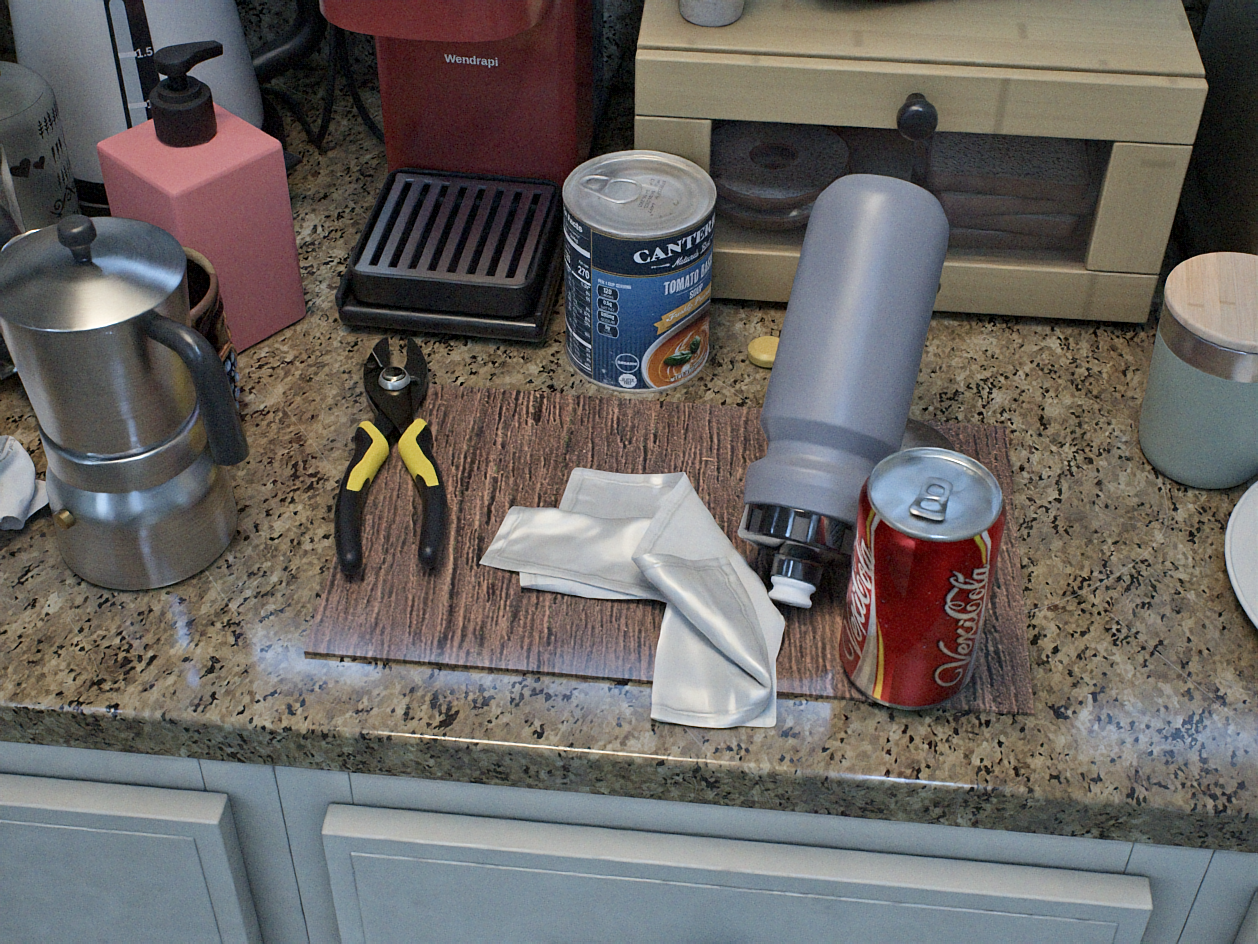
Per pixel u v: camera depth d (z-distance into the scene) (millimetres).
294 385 1018
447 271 1033
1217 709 841
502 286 1018
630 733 825
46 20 1060
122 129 1095
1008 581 901
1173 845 817
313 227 1142
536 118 1080
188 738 838
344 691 842
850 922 854
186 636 868
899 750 820
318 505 941
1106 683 853
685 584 859
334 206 1161
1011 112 971
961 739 825
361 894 881
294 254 1032
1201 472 946
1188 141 974
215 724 829
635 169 997
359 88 1279
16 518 925
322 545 918
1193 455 940
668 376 1014
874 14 1005
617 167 998
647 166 1000
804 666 855
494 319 1037
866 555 785
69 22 1055
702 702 835
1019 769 812
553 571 894
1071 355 1050
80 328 777
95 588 892
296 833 887
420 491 931
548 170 1104
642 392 1016
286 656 859
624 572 896
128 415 821
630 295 970
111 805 861
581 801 845
